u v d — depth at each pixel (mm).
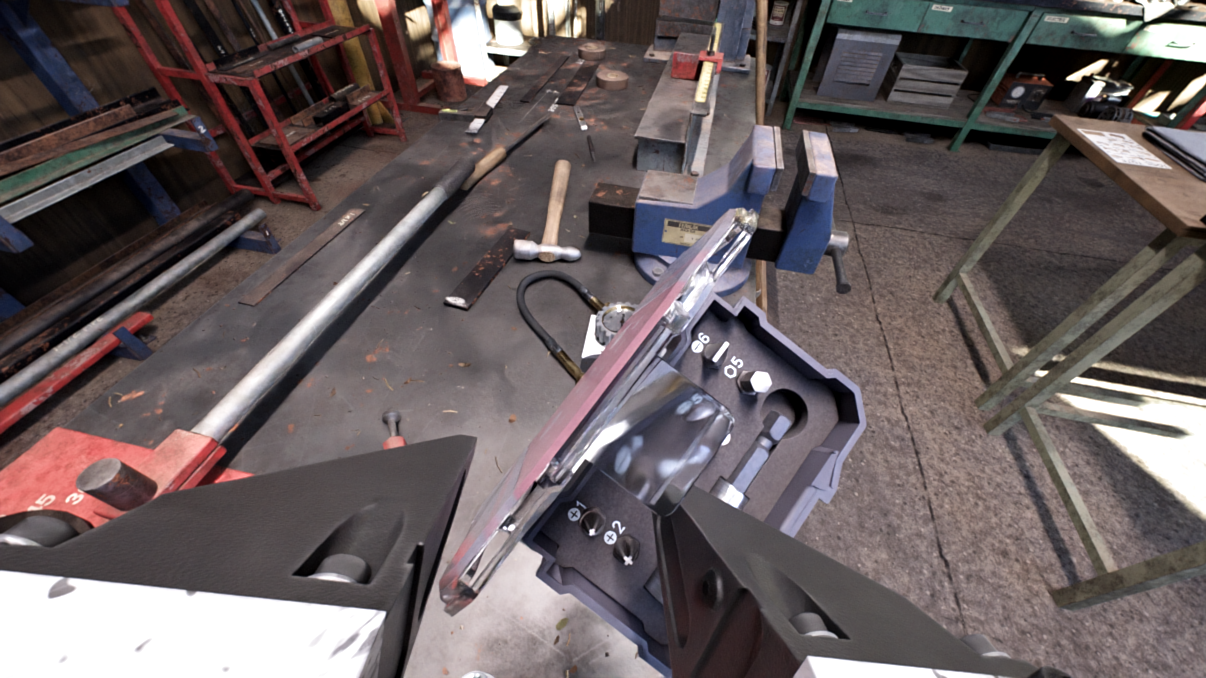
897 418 1598
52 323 1574
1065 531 1345
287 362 492
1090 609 1203
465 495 446
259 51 2079
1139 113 3273
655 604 142
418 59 3635
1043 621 1178
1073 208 2706
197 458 404
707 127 1085
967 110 3151
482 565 403
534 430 500
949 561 1271
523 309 615
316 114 2298
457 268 686
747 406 152
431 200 714
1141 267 1156
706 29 1394
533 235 754
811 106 3181
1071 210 2688
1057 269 2266
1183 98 3248
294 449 471
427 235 741
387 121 3045
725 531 83
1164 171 1234
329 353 561
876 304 2017
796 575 72
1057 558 1290
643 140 881
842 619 62
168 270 1772
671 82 1077
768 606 60
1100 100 3054
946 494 1409
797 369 156
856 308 1993
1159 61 3134
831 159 550
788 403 162
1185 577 965
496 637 367
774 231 625
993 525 1348
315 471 69
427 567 66
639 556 143
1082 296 2125
